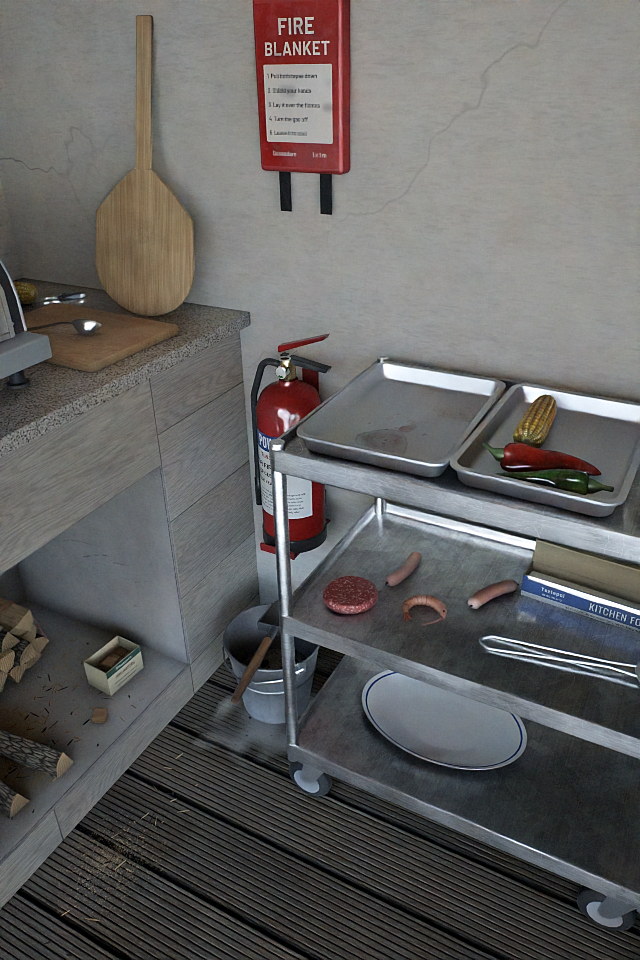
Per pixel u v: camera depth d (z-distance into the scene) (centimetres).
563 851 133.3
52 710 171.1
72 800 153.2
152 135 157.8
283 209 148.5
